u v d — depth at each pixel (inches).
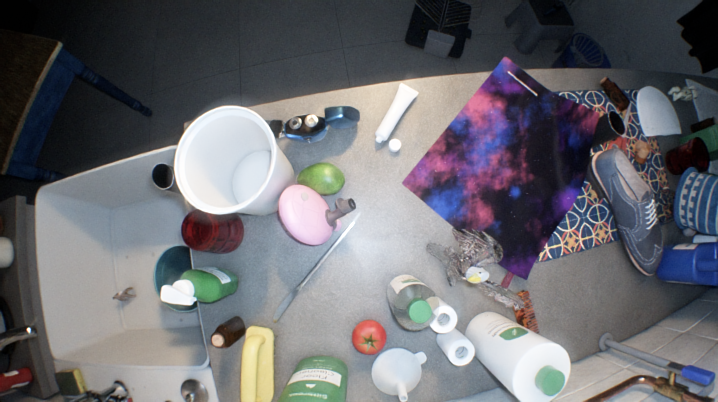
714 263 13.61
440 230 20.72
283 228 20.89
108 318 30.93
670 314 19.35
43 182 58.62
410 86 22.12
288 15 62.46
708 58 26.95
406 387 17.52
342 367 18.51
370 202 21.04
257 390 18.10
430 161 21.33
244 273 20.52
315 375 16.38
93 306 28.99
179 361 22.22
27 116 30.74
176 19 63.35
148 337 29.53
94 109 60.72
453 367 19.48
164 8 64.07
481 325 18.08
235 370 19.62
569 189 20.23
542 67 60.17
